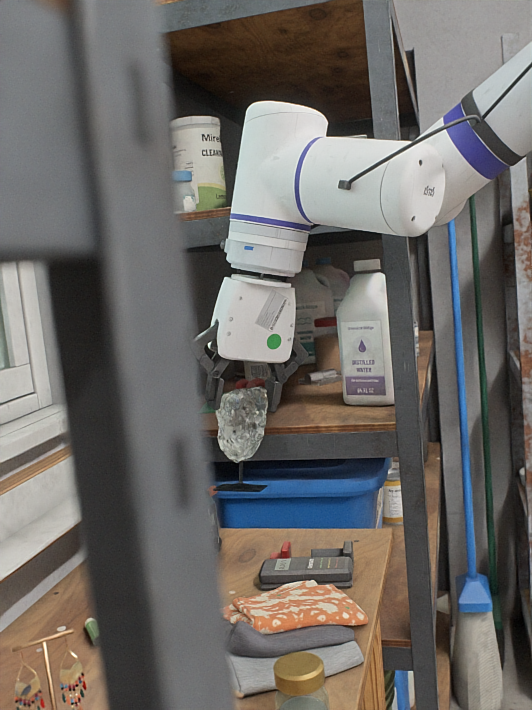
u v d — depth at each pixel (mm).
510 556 2286
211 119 1237
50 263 166
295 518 1212
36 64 111
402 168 716
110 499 172
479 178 837
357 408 1202
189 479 153
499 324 2185
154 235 143
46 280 167
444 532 2300
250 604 826
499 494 2264
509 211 2119
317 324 1579
